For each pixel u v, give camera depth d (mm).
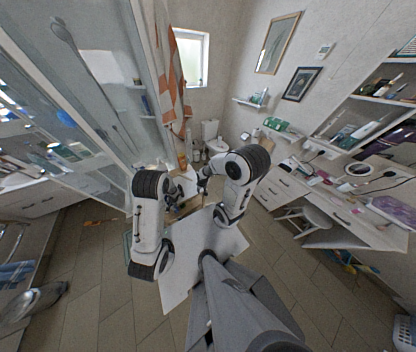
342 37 662
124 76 995
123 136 1374
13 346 700
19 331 746
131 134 1411
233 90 1585
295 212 1471
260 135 1494
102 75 918
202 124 1850
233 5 1029
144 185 232
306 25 766
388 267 872
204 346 135
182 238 433
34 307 745
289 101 1048
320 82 822
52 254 1106
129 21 566
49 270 1016
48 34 667
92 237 1231
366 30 588
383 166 718
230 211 325
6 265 738
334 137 839
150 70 490
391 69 569
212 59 1281
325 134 910
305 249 1176
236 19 1120
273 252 1158
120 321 819
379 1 529
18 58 309
